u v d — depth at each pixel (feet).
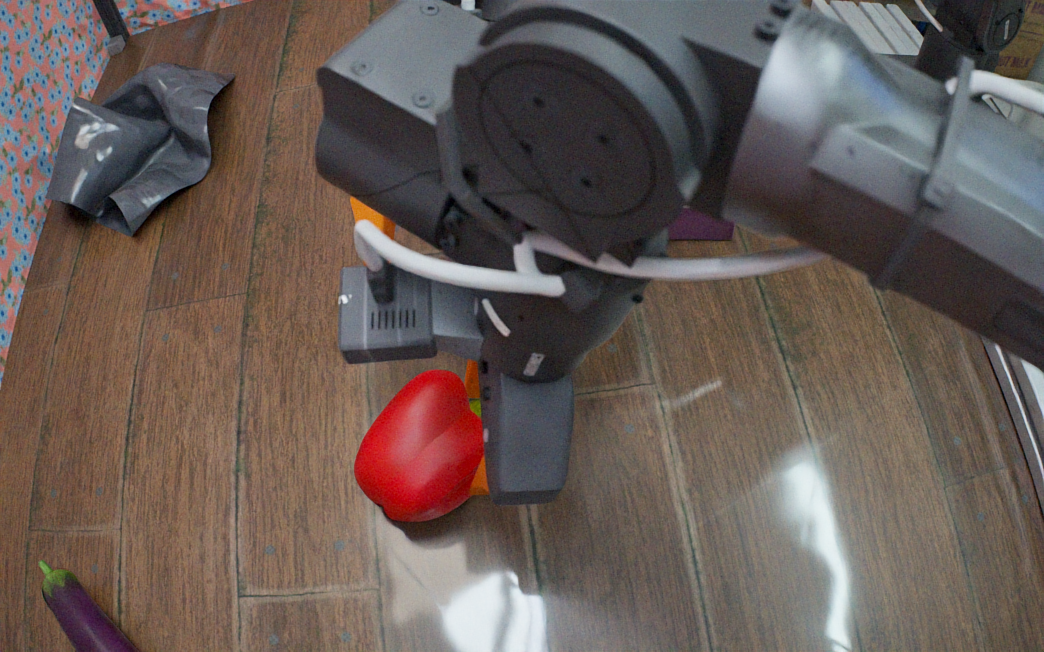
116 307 1.767
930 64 1.683
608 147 0.461
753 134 0.423
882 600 1.262
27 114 1.860
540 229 0.584
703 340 1.616
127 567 1.383
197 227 1.895
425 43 0.657
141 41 2.491
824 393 1.524
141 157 1.990
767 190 0.441
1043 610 1.176
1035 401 1.335
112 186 1.914
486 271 0.643
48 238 1.937
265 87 2.207
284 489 1.479
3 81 1.698
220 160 2.034
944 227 0.385
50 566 1.378
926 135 0.400
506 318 0.784
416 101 0.624
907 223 0.400
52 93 2.018
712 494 1.424
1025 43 4.617
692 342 1.615
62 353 1.699
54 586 1.224
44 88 1.961
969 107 0.416
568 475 1.468
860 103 0.402
